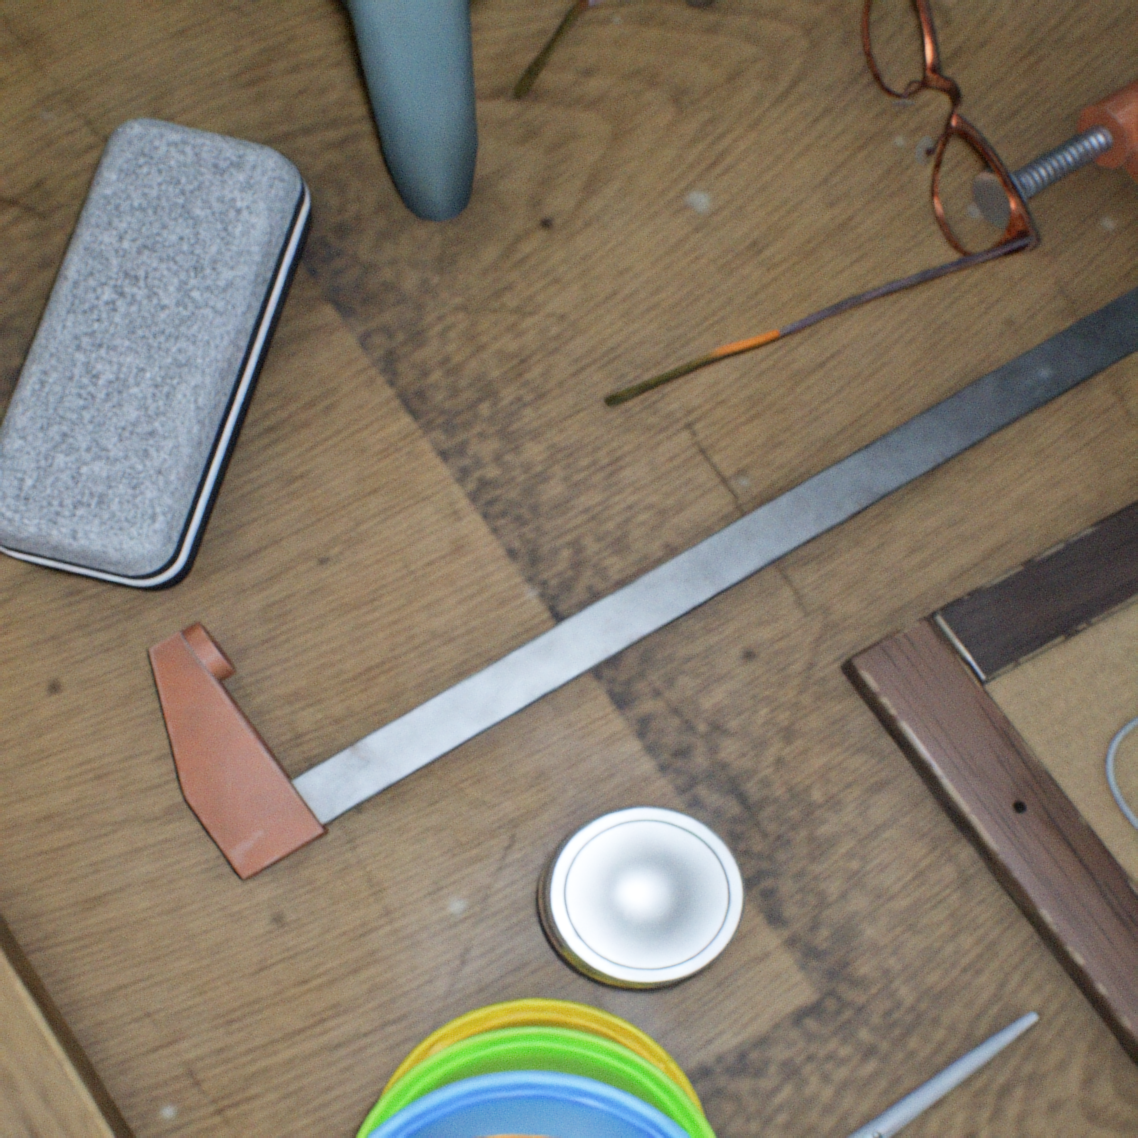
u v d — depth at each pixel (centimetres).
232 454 47.0
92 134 49.8
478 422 47.9
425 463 47.7
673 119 49.8
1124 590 44.9
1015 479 47.4
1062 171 47.5
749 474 47.5
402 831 45.6
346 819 45.7
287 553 47.2
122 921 45.2
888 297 48.6
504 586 47.0
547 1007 43.7
